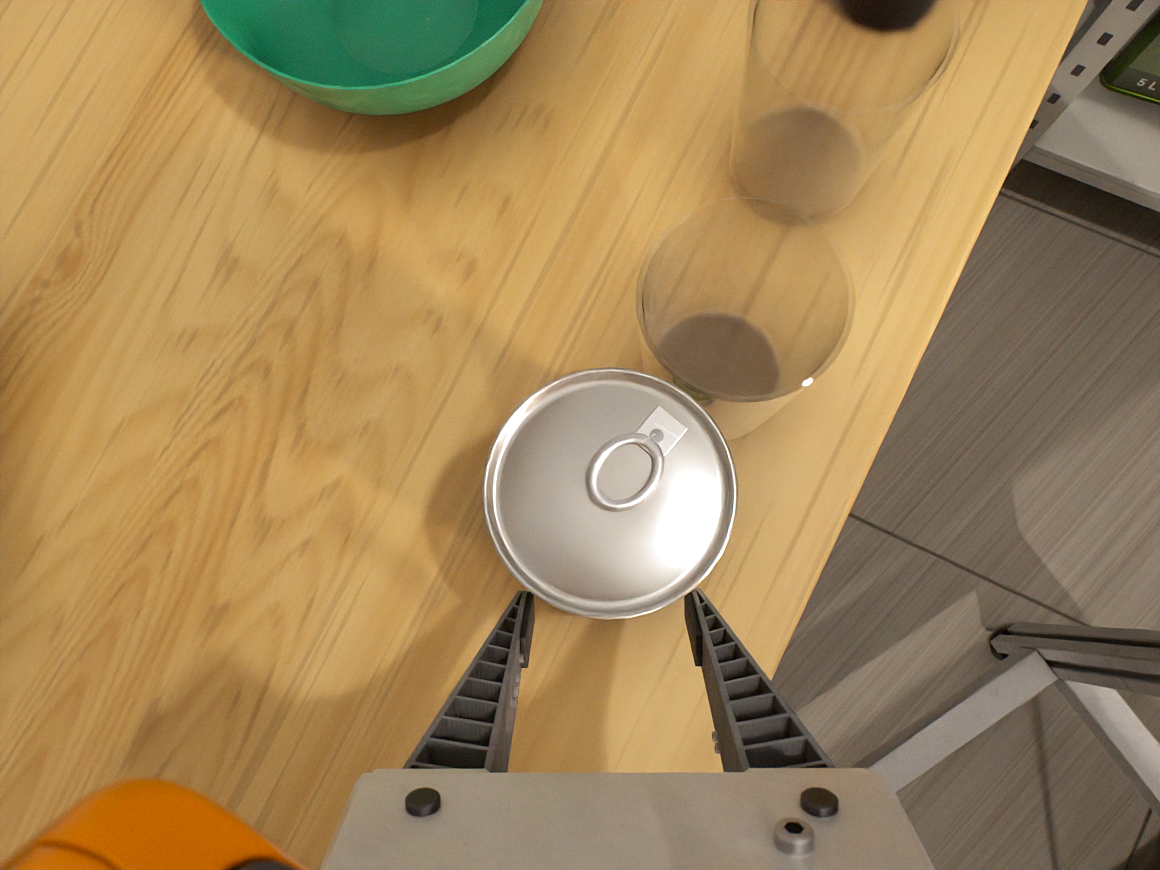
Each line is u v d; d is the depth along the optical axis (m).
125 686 0.375
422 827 0.149
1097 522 1.064
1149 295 1.102
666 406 0.266
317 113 0.411
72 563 0.386
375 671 0.367
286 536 0.380
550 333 0.384
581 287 0.386
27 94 0.427
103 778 0.370
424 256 0.395
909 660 1.058
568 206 0.393
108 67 0.425
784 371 0.372
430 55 0.405
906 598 1.069
